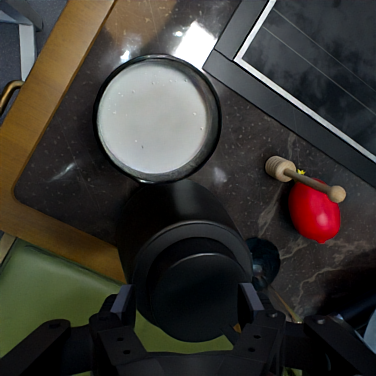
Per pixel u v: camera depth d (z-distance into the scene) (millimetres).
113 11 300
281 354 153
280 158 351
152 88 211
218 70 328
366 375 116
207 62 324
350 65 359
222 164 354
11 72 960
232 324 240
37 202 326
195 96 218
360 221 407
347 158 380
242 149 355
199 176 352
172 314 228
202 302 231
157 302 224
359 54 358
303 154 370
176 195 282
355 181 392
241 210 371
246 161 359
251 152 358
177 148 224
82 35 299
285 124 355
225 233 248
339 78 360
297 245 397
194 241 238
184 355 131
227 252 236
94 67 308
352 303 415
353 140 381
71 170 325
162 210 263
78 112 314
